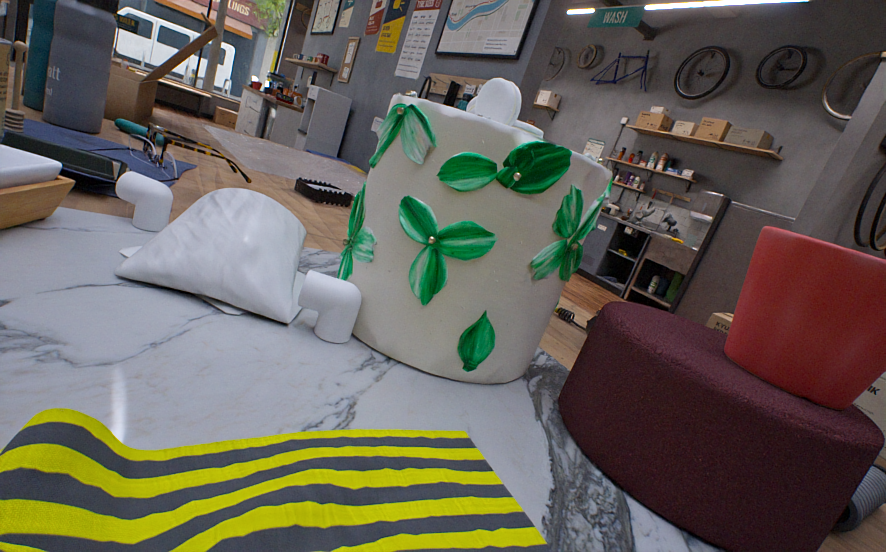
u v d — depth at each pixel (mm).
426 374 357
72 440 167
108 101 878
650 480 286
